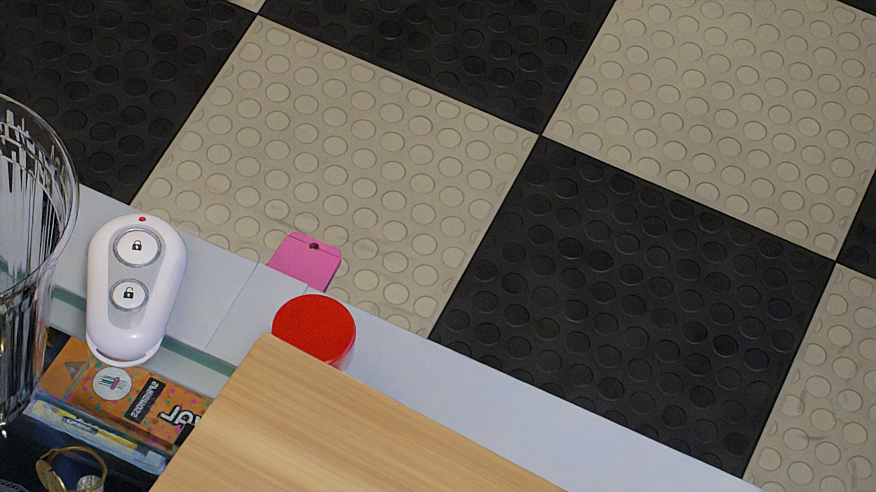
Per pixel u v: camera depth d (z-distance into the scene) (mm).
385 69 2181
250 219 2072
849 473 1989
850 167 2173
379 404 800
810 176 2162
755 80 2219
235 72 2161
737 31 2251
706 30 2248
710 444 1991
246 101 2144
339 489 781
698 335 2051
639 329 2048
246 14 2201
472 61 2197
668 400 2011
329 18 2209
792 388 2030
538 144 2151
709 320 2061
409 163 2124
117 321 883
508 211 2105
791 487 1975
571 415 895
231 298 909
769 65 2231
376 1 2226
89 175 2080
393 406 801
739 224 2123
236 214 2073
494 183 2121
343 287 2042
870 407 2028
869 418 2021
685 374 2027
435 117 2156
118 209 926
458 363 903
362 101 2158
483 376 900
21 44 2154
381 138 2136
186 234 923
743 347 2049
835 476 1986
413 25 2214
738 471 1979
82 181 2076
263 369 804
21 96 2121
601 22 2240
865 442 2007
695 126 2181
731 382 2028
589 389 2009
